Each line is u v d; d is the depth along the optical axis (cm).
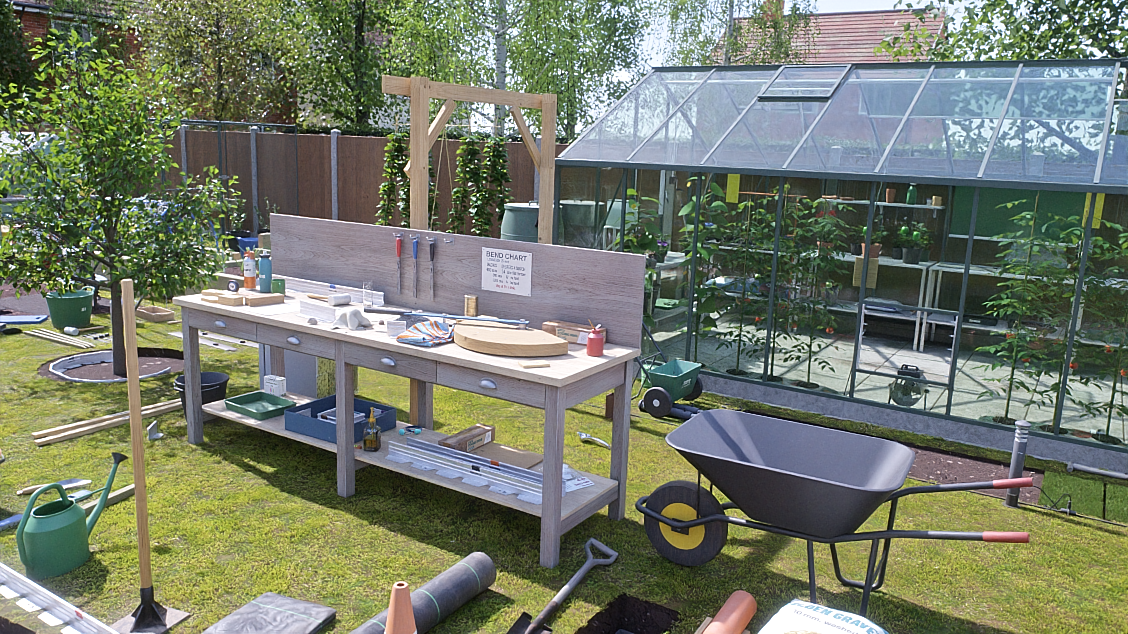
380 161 1245.1
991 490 477.0
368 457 427.1
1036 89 658.7
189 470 455.2
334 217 1309.9
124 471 449.7
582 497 388.5
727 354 763.1
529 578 355.6
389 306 476.7
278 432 459.4
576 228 786.6
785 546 392.4
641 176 1021.9
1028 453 531.8
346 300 475.5
